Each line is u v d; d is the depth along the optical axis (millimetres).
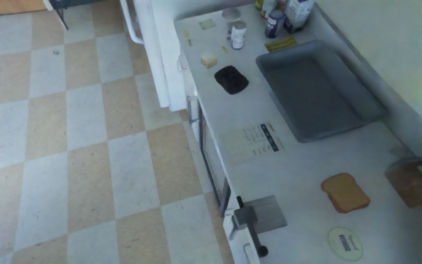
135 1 1335
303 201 902
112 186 1912
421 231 854
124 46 2661
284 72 1191
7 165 2048
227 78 1163
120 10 2956
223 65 1240
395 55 962
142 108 2256
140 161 2001
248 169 968
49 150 2093
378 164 957
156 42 1579
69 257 1696
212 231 1721
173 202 1829
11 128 2219
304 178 942
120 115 2230
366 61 1071
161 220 1773
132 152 2044
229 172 966
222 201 1444
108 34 2764
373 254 822
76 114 2259
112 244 1716
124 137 2117
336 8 1160
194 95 1465
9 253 1738
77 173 1980
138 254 1678
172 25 1500
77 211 1837
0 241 1778
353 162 964
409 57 924
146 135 2116
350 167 956
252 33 1339
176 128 2134
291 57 1189
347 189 891
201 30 1372
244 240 1071
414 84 929
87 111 2269
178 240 1705
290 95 1125
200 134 1678
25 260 1709
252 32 1342
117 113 2243
